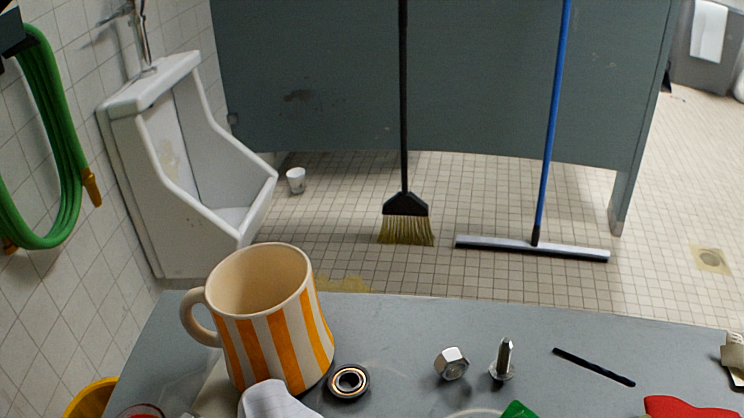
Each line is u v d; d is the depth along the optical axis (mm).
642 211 2133
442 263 1858
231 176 1427
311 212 2020
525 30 1346
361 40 1396
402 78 1365
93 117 907
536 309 491
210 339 414
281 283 419
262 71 1473
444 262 1862
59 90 659
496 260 1880
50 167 813
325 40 1391
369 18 1329
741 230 2139
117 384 426
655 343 476
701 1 2590
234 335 357
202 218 1199
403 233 1871
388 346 459
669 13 1216
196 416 411
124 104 897
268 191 1404
